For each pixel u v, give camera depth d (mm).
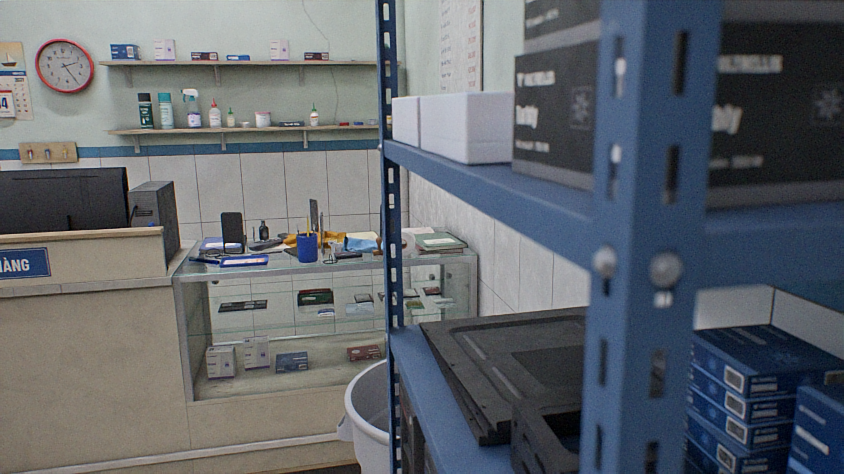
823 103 349
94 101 3261
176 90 3333
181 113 3363
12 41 3125
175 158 3406
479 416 817
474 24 2114
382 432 1404
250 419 2219
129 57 3131
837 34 342
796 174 355
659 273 280
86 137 3290
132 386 2104
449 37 2464
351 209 3675
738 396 640
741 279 298
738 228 295
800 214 328
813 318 783
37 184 2070
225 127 3426
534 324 1164
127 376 2093
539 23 505
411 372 1002
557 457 603
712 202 345
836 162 361
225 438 2215
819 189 362
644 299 285
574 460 597
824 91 348
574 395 729
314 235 2217
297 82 3456
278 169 3536
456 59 2377
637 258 280
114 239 1973
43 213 2092
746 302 900
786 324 827
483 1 2045
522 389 883
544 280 1662
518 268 1862
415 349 1096
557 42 472
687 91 268
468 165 618
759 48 332
